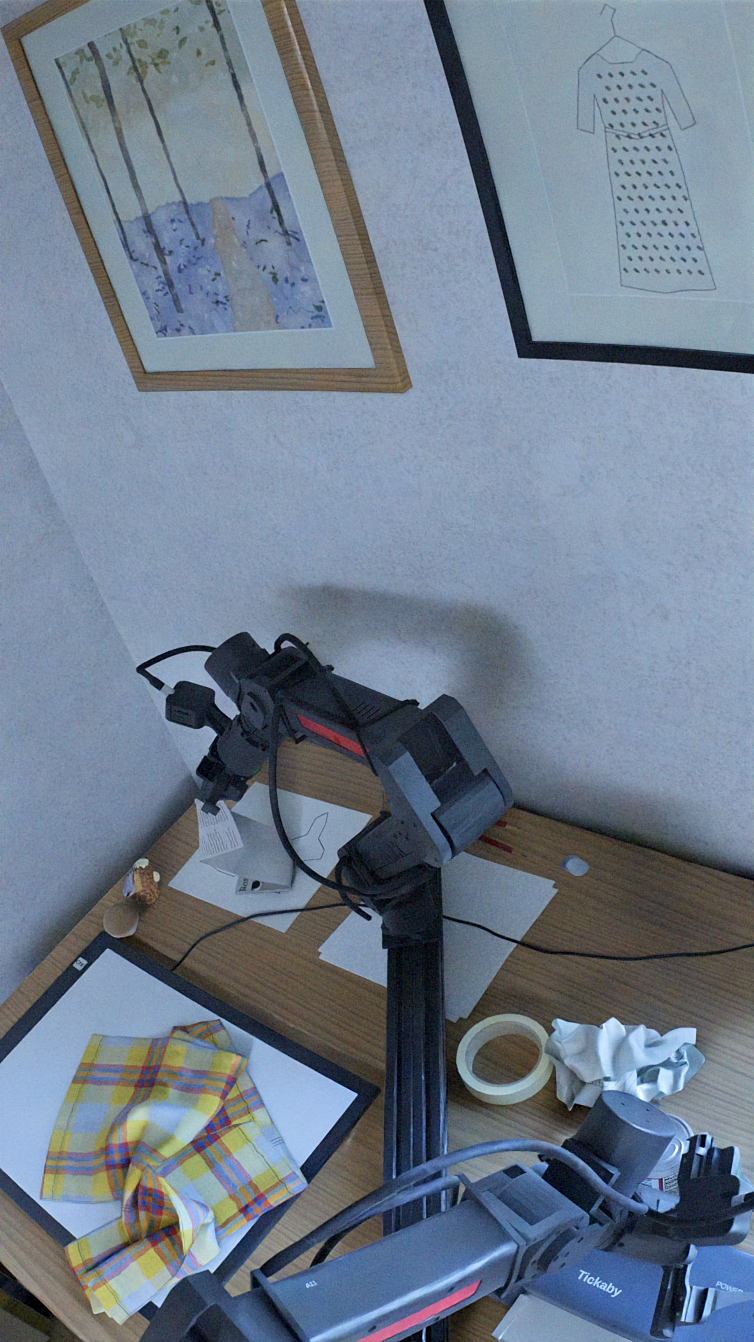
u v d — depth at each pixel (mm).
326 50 731
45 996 1214
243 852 1259
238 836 1191
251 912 1260
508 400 897
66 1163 1003
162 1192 921
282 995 1146
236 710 1626
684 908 1089
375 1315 451
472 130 699
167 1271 853
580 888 1155
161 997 1170
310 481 1142
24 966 1673
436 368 921
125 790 1791
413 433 997
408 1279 482
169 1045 1095
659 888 1121
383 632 1250
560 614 1043
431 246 826
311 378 1001
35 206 1087
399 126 753
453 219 792
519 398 887
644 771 1123
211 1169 962
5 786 1576
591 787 1202
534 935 1121
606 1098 628
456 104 688
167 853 1388
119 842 1803
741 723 982
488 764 828
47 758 1636
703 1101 898
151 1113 1004
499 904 1167
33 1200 972
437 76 697
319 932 1208
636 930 1085
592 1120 621
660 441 826
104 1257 898
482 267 811
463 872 1220
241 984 1174
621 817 1204
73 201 1016
